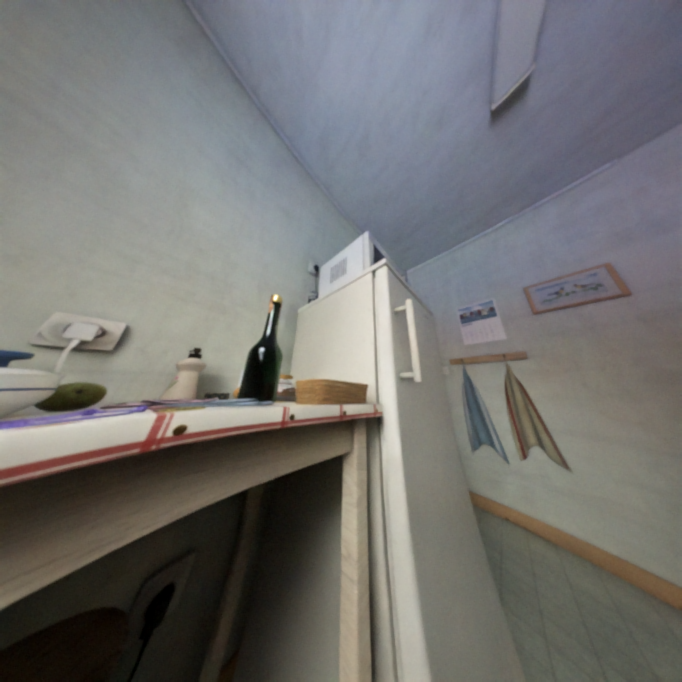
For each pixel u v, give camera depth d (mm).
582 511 1174
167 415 172
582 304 1337
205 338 676
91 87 672
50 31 659
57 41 660
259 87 1126
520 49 1024
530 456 1308
